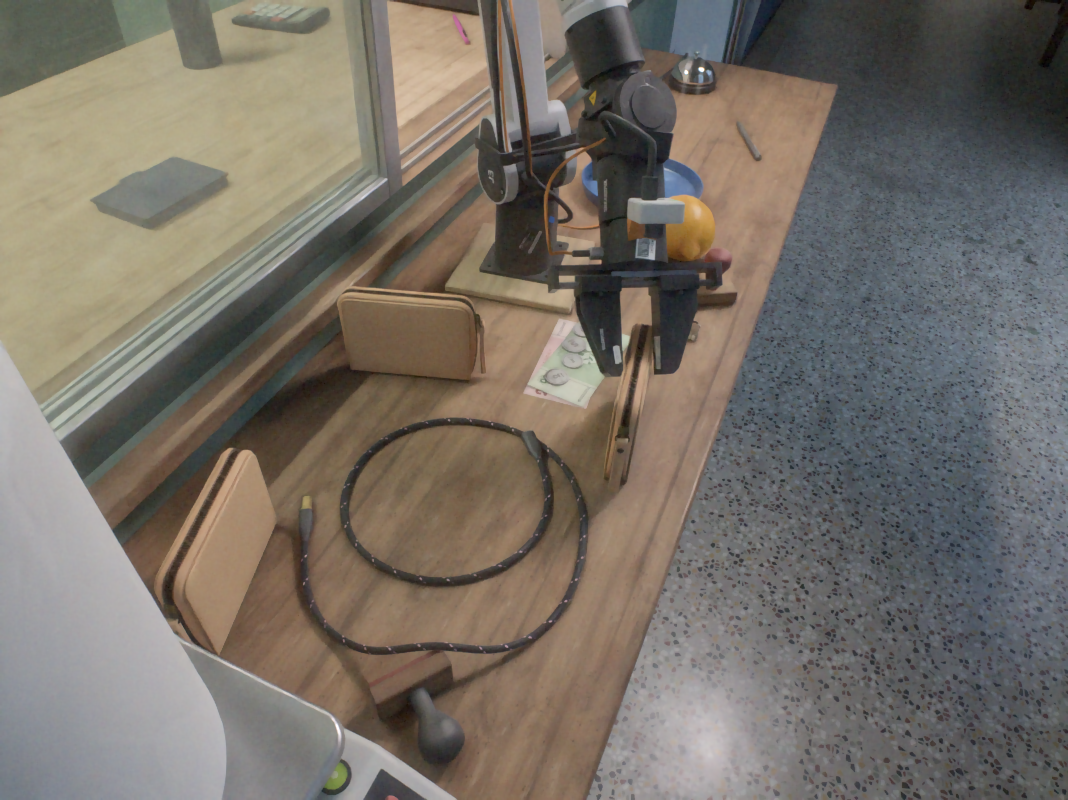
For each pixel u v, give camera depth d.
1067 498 1.850
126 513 0.541
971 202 2.987
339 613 0.550
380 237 0.799
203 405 0.603
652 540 0.611
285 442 0.672
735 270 0.908
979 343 2.302
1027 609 1.611
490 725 0.495
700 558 1.677
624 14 0.603
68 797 0.221
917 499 1.829
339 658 0.525
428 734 0.461
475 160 0.939
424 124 1.012
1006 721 1.425
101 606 0.227
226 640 0.530
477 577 0.573
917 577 1.661
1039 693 1.469
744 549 1.699
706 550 1.693
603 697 0.512
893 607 1.603
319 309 0.702
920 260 2.642
